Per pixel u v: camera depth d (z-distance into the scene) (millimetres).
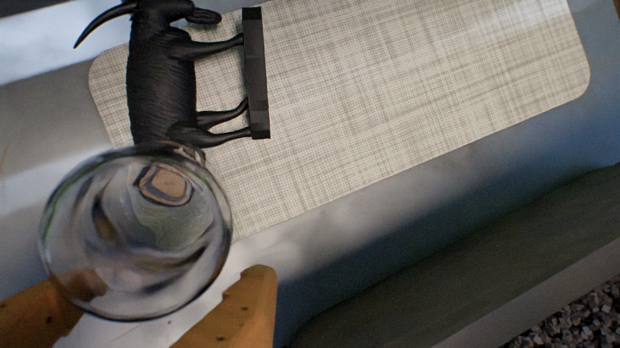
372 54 254
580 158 289
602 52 297
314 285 243
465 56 269
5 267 208
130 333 219
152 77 199
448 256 232
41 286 102
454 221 265
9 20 213
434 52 264
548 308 126
